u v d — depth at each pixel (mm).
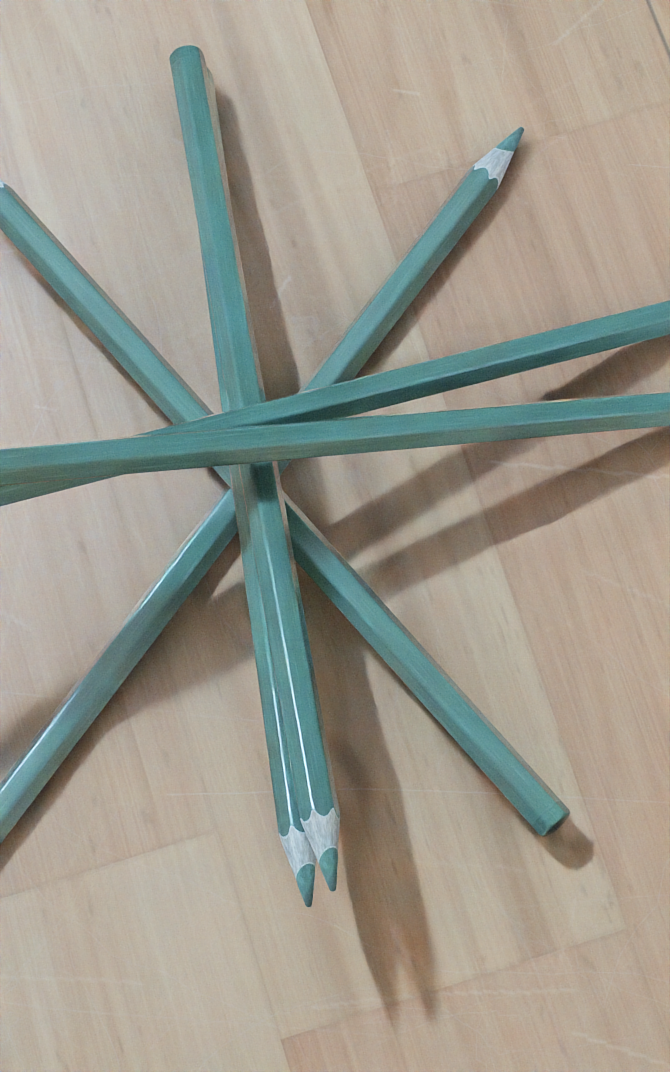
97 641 540
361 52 576
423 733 530
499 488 544
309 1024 514
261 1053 513
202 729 533
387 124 571
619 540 539
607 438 546
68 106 577
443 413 524
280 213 566
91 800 530
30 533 548
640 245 559
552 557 539
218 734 533
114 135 574
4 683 539
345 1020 514
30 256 554
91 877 526
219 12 582
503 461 546
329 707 533
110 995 518
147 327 560
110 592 543
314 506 546
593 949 515
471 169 561
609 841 521
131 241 566
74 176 572
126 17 583
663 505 541
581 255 559
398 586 540
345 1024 514
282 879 523
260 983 517
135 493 549
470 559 540
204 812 528
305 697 501
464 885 520
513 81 572
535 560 539
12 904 525
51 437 554
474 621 536
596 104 569
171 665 538
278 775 501
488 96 571
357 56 576
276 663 506
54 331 561
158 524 547
